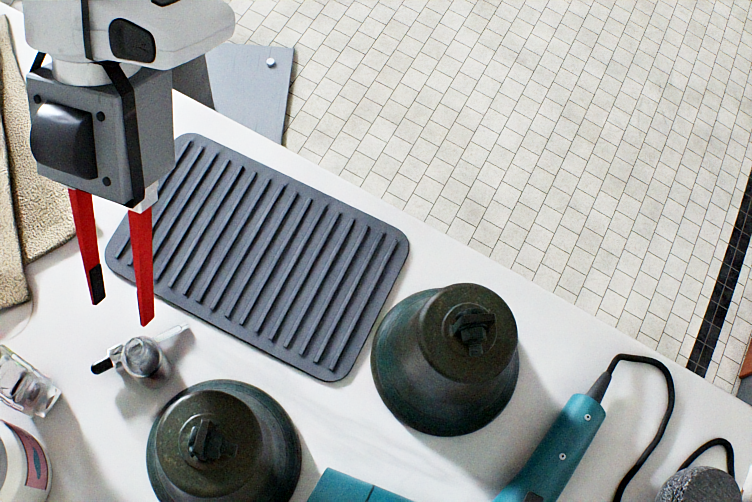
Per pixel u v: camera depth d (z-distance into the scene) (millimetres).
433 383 561
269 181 674
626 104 1777
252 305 635
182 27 383
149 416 600
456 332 535
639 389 646
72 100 428
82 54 395
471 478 608
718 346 1590
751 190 1734
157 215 653
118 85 416
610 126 1750
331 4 1792
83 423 592
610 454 625
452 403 585
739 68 1863
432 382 561
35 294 624
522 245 1624
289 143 1653
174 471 494
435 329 544
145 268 518
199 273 642
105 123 426
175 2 399
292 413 613
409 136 1686
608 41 1838
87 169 439
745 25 1922
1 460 479
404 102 1715
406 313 621
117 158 436
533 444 622
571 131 1733
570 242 1638
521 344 650
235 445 480
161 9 388
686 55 1854
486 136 1705
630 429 633
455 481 606
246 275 643
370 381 628
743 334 1605
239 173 675
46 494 561
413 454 611
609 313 1591
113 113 419
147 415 600
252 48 1714
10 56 695
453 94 1735
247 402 577
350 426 614
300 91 1700
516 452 619
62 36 387
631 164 1720
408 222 678
